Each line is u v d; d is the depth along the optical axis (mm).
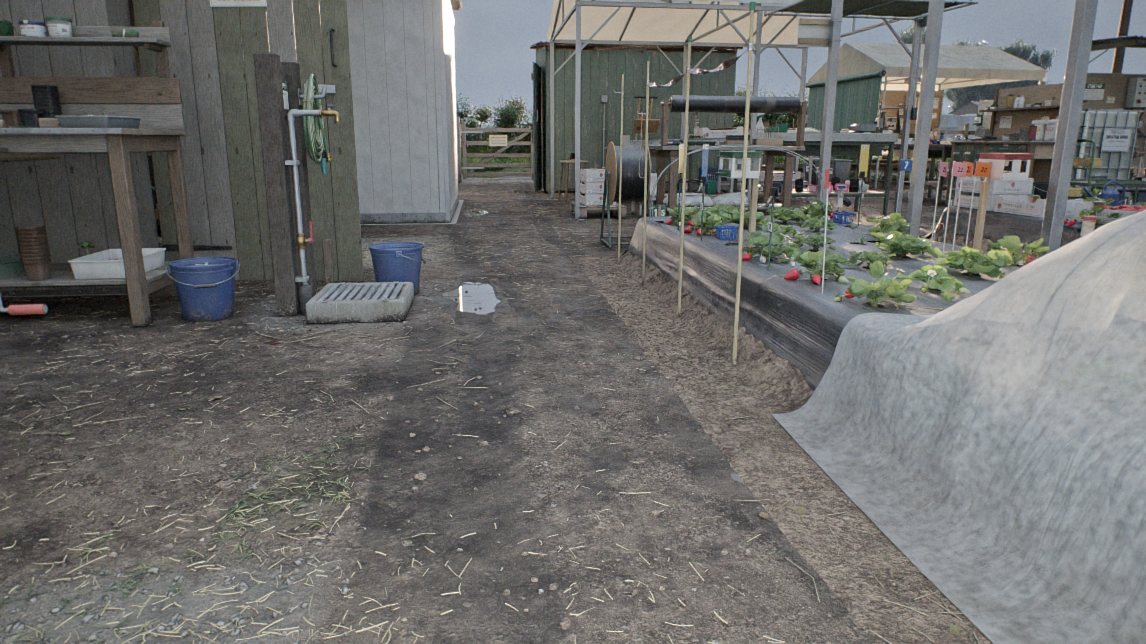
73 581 1328
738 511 1599
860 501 1635
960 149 9101
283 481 1722
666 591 1312
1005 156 3136
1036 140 8274
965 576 1350
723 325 2975
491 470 1797
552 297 3802
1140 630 1099
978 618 1228
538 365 2641
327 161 3707
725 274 3165
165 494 1661
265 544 1458
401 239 6025
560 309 3525
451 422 2101
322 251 4046
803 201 10110
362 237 6149
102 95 3484
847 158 13611
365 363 2648
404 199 7093
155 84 3502
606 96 11097
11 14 3457
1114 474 1212
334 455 1866
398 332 3085
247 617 1234
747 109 2400
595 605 1271
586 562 1401
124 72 3675
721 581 1341
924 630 1199
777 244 3078
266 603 1272
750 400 2278
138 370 2563
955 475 1560
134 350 2805
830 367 2158
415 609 1258
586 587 1322
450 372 2556
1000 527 1406
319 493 1668
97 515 1565
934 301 2342
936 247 3262
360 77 6781
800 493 1673
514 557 1420
